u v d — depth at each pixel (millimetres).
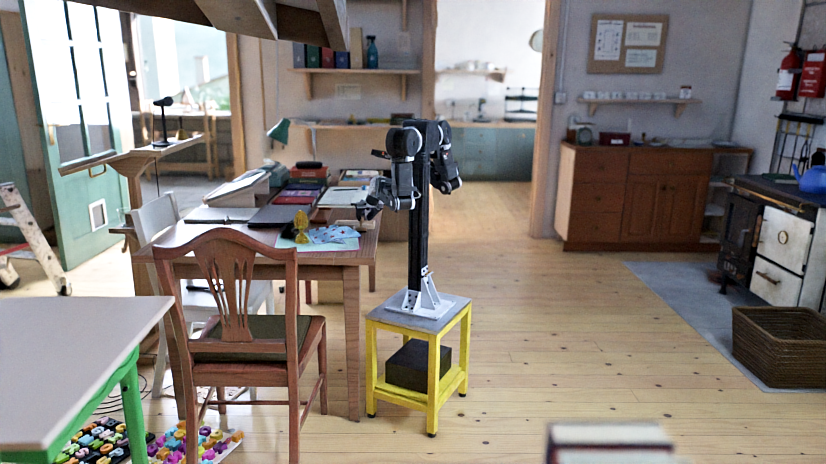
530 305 3602
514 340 3140
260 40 4460
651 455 695
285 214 2632
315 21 2582
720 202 4789
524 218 5651
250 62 4570
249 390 2522
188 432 1973
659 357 2979
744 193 3509
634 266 4319
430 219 5108
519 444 2279
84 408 1350
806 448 2280
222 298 1830
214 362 1972
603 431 726
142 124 6948
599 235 4557
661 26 4511
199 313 2437
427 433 2338
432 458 2191
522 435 2334
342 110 4682
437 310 2336
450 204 6174
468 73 7510
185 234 2389
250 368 1941
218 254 1763
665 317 3457
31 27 3617
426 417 2444
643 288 3905
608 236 4560
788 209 3079
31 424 1117
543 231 4988
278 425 2376
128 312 1619
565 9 4486
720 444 2296
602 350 3044
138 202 2825
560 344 3103
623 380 2755
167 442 2207
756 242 3285
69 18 4005
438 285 3906
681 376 2798
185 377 1937
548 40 4544
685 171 4421
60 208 3943
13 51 4295
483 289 3848
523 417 2454
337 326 3277
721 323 3375
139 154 2519
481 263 4352
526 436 2329
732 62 4611
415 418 2436
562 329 3280
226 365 1958
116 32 4710
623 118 4725
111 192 4602
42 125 3757
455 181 2389
